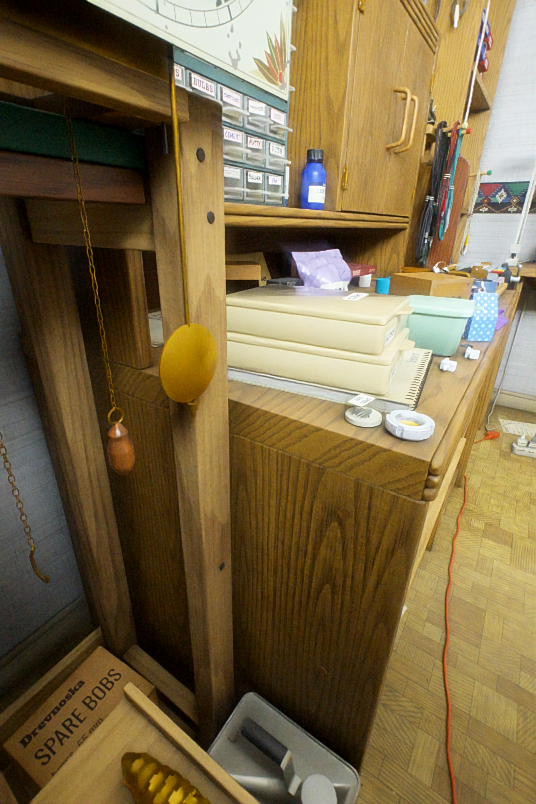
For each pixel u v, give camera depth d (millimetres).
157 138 253
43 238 377
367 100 755
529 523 1209
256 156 591
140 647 754
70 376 461
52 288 418
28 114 203
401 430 313
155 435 478
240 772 463
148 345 452
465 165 1241
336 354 365
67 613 825
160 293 300
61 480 692
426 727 711
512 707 743
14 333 605
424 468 293
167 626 650
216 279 304
